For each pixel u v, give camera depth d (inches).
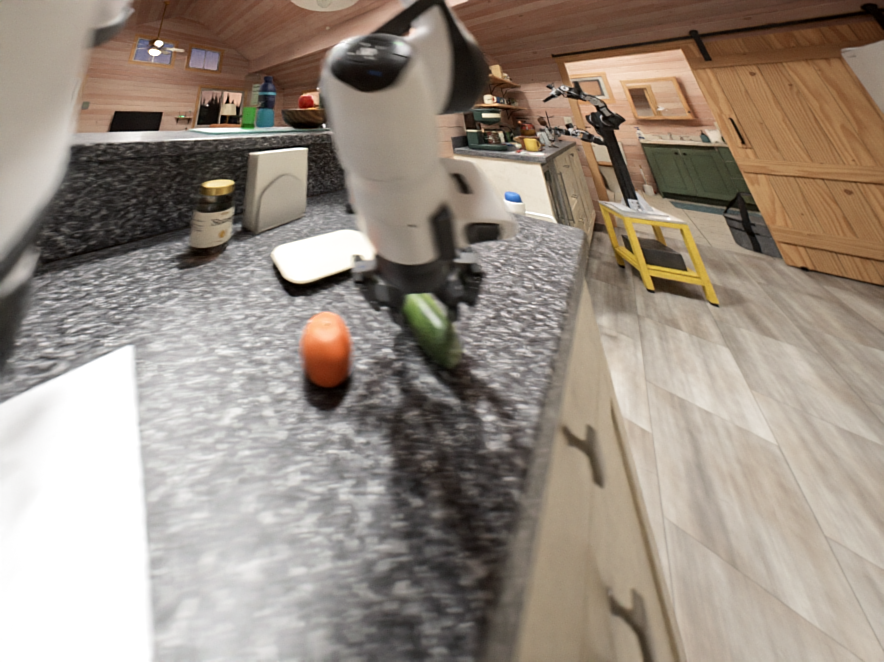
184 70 269.37
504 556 5.50
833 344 50.53
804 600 23.43
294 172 25.16
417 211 6.93
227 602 4.91
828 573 24.84
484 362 9.82
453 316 10.29
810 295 64.81
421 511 6.07
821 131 78.25
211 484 6.50
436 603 4.92
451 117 88.36
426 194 7.00
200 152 22.76
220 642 4.54
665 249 68.62
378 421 7.88
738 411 38.70
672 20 104.88
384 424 7.80
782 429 36.47
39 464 6.36
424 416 8.02
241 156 26.33
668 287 67.53
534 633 6.78
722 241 93.78
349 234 19.70
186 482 6.53
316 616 4.78
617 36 116.90
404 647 4.51
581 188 100.98
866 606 23.16
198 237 17.15
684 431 36.15
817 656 20.97
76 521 5.47
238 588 5.06
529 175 66.92
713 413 38.41
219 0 239.00
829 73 79.14
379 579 5.17
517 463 6.94
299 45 232.64
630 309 59.52
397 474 6.70
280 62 254.66
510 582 5.37
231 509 6.08
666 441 35.00
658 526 27.65
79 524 5.43
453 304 9.97
